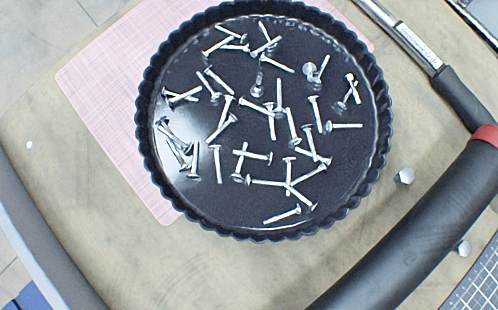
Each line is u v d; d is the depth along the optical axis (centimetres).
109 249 40.4
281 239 37.4
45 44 140.0
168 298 39.5
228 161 41.7
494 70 44.2
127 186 41.6
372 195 41.4
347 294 30.7
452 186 32.2
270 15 44.9
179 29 41.3
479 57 44.5
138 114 39.8
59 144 42.5
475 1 58.4
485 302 38.6
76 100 43.2
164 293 39.5
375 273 30.7
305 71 43.1
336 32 43.3
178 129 42.3
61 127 42.8
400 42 42.7
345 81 42.9
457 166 33.5
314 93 43.0
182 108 42.8
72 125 42.9
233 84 43.2
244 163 41.7
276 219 39.9
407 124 42.8
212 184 41.3
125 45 44.4
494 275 39.1
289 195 40.5
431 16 45.4
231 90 42.5
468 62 44.3
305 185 41.2
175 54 44.0
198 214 40.8
